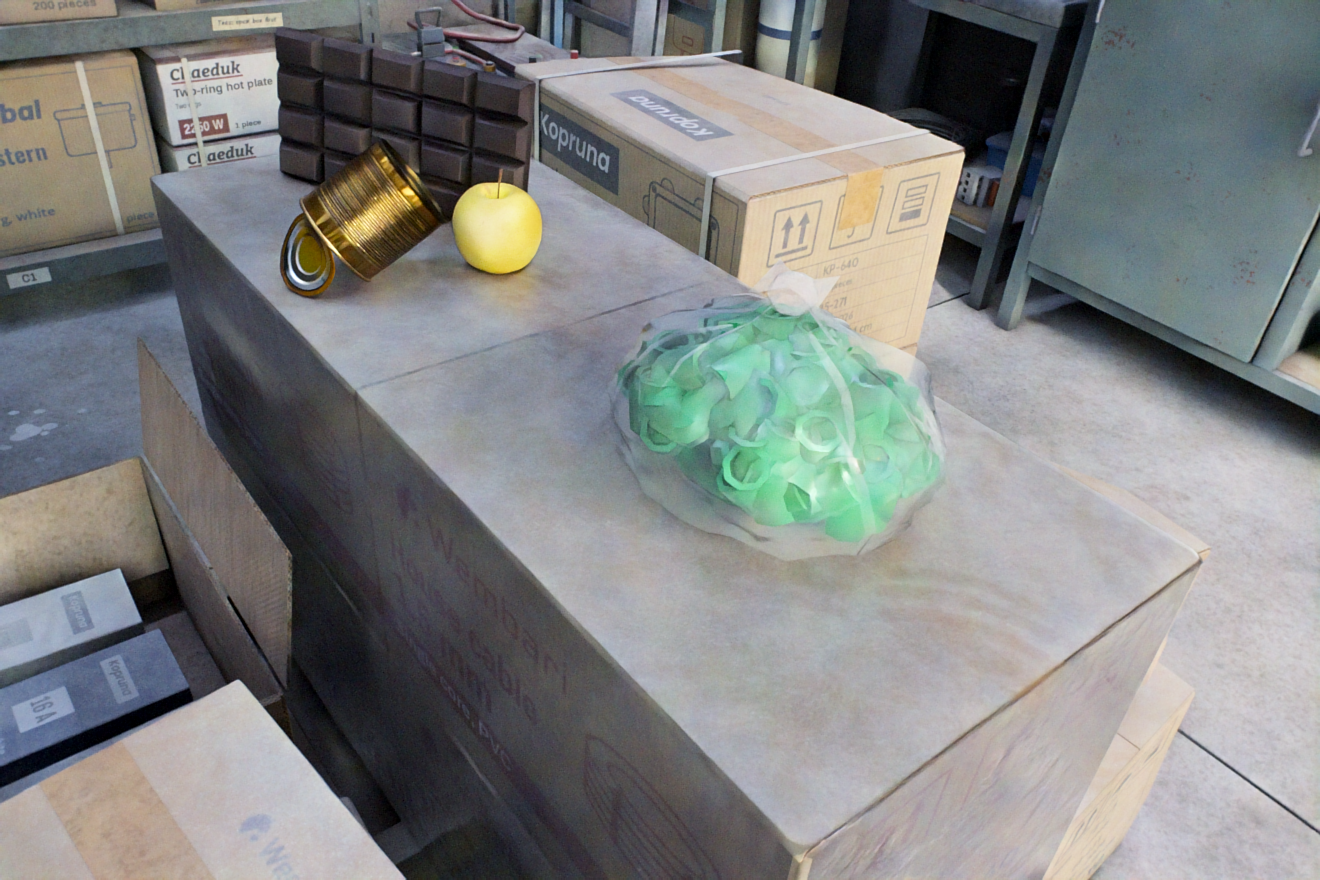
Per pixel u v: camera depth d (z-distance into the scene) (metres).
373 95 0.969
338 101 0.986
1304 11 1.633
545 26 2.854
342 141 1.001
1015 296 2.250
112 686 1.057
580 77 1.215
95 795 0.630
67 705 1.035
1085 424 2.012
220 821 0.622
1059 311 2.394
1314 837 1.285
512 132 0.922
